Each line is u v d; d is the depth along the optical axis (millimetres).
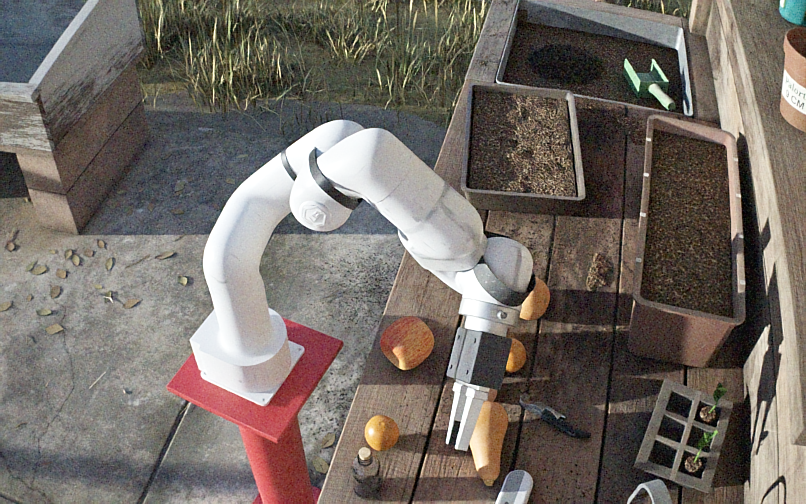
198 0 3963
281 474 1420
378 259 2617
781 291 565
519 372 1220
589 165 1593
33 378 2228
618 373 1216
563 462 1102
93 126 2659
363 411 1168
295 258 2618
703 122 1721
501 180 1487
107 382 2233
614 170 1583
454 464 1102
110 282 2530
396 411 1169
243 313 1126
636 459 1055
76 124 2482
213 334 1216
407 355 1176
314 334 1316
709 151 1449
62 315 2419
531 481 1054
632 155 1621
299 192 949
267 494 1485
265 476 1428
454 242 946
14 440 2057
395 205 924
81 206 2677
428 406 1175
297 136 3152
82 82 2463
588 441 1127
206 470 2034
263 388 1220
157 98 3484
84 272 2561
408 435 1138
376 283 2540
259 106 3327
